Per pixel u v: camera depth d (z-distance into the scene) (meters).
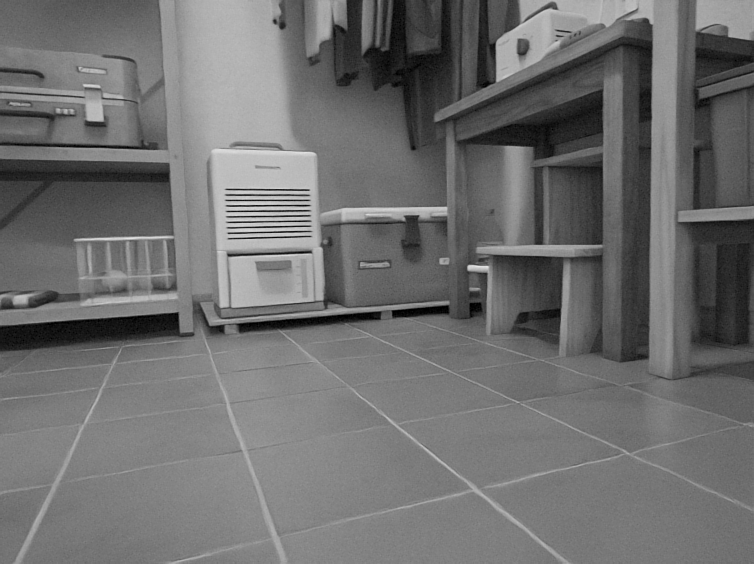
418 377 0.928
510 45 1.515
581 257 1.045
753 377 0.864
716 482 0.512
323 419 0.727
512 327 1.394
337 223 1.618
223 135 1.869
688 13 0.823
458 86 1.687
